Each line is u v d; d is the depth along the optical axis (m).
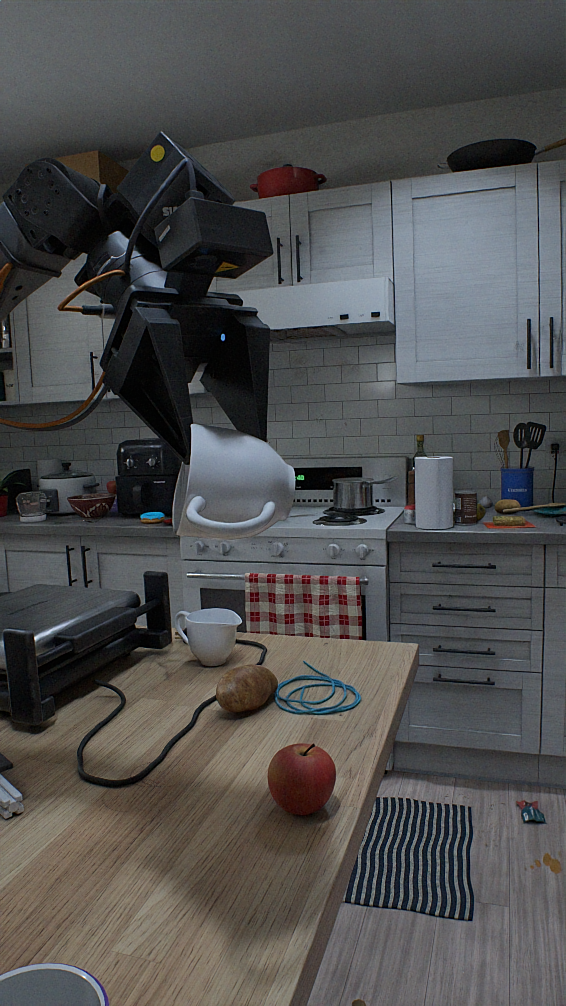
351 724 0.841
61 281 2.823
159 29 1.976
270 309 2.418
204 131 2.739
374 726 0.833
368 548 2.256
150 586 1.126
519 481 2.497
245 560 2.400
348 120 2.686
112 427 3.198
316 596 2.256
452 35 2.064
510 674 2.199
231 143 2.847
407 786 2.325
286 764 0.636
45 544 2.698
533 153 2.319
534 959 1.534
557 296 2.241
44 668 0.930
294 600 2.289
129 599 1.095
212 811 0.662
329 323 2.354
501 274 2.293
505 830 2.044
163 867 0.578
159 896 0.541
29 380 2.927
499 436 2.497
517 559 2.152
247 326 0.498
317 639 1.169
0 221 0.546
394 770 2.435
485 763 2.329
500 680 2.212
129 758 0.775
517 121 2.496
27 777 0.737
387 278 2.291
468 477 2.725
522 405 2.625
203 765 0.754
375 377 2.787
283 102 2.506
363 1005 1.118
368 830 2.074
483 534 2.127
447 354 2.385
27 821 0.652
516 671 2.196
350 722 0.847
